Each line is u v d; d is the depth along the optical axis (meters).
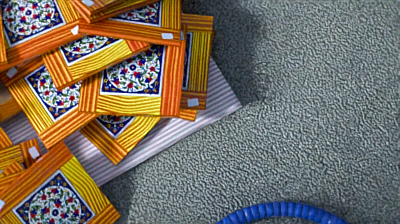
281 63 0.887
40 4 0.839
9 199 0.780
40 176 0.795
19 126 0.858
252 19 0.898
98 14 0.803
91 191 0.824
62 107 0.823
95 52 0.817
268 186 0.856
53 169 0.801
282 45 0.892
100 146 0.844
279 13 0.900
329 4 0.903
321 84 0.882
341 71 0.885
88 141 0.854
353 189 0.856
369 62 0.887
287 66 0.886
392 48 0.891
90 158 0.850
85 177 0.819
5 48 0.804
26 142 0.811
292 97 0.878
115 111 0.806
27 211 0.790
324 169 0.860
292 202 0.839
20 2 0.842
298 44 0.892
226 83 0.877
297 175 0.859
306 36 0.894
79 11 0.805
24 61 0.810
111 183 0.856
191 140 0.867
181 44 0.833
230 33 0.895
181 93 0.812
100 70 0.808
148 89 0.815
